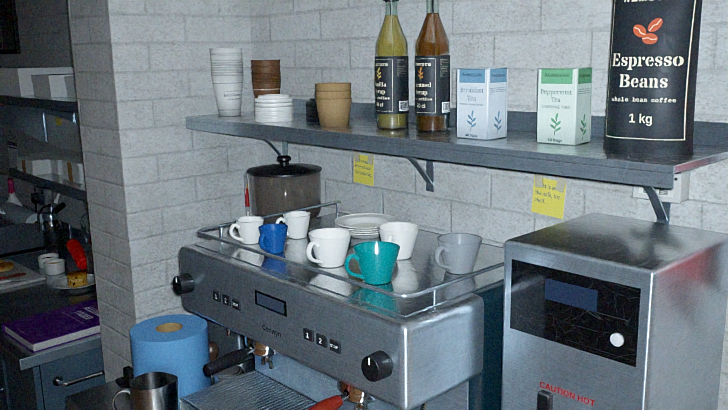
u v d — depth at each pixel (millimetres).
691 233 1197
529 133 1440
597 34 1339
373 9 1748
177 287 1550
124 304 2044
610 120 1164
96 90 1957
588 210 1410
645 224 1264
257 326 1397
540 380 1172
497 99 1343
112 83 1879
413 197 1749
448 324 1165
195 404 1604
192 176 2061
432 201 1706
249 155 2186
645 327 1024
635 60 1117
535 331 1163
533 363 1177
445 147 1321
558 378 1146
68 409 1875
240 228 1567
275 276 1355
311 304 1258
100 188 2039
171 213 2031
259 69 1885
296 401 1605
